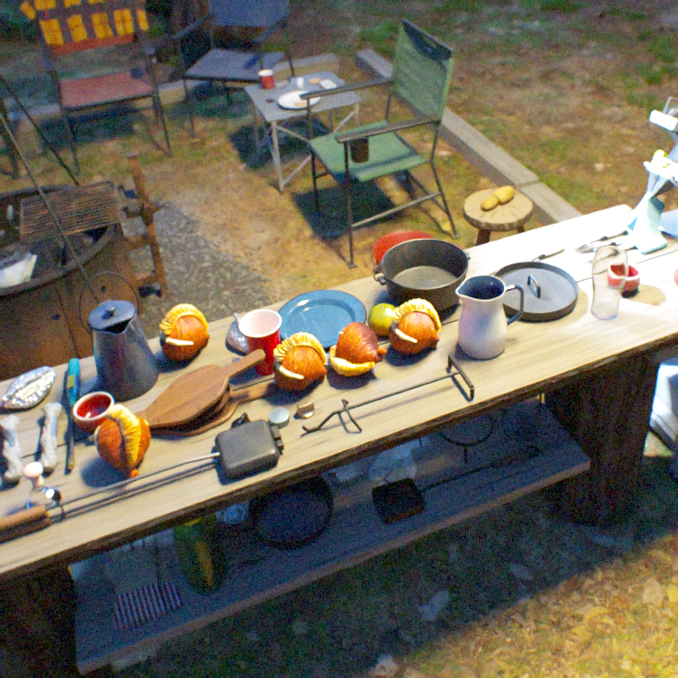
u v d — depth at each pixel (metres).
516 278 1.977
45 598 1.646
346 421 1.601
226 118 5.097
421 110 3.552
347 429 1.582
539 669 1.949
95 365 1.682
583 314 1.860
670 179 2.029
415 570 2.200
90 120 4.851
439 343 1.797
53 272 2.778
